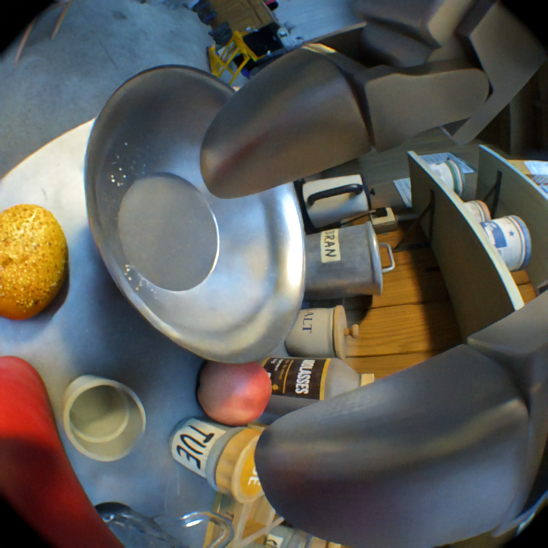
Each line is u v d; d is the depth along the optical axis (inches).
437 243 18.48
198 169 8.66
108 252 2.43
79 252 4.43
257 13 51.25
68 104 17.37
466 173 26.00
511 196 12.50
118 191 5.15
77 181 4.21
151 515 3.31
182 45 43.31
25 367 2.01
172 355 7.13
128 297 2.53
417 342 15.78
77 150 3.99
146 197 6.77
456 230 13.01
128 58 26.15
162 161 6.96
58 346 3.42
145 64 31.96
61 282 3.41
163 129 5.60
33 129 12.42
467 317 12.35
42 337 3.02
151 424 5.42
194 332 5.34
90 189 2.10
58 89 13.48
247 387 6.82
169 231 7.77
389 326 18.17
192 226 8.99
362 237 15.92
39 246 2.56
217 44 64.20
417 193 21.86
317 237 18.37
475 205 14.00
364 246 15.55
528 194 9.40
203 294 8.46
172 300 6.78
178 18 36.54
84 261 4.58
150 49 31.45
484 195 18.51
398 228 25.69
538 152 17.33
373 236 15.30
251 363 7.83
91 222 2.06
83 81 18.06
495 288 8.05
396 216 25.44
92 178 2.13
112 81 24.94
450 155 31.23
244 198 10.42
